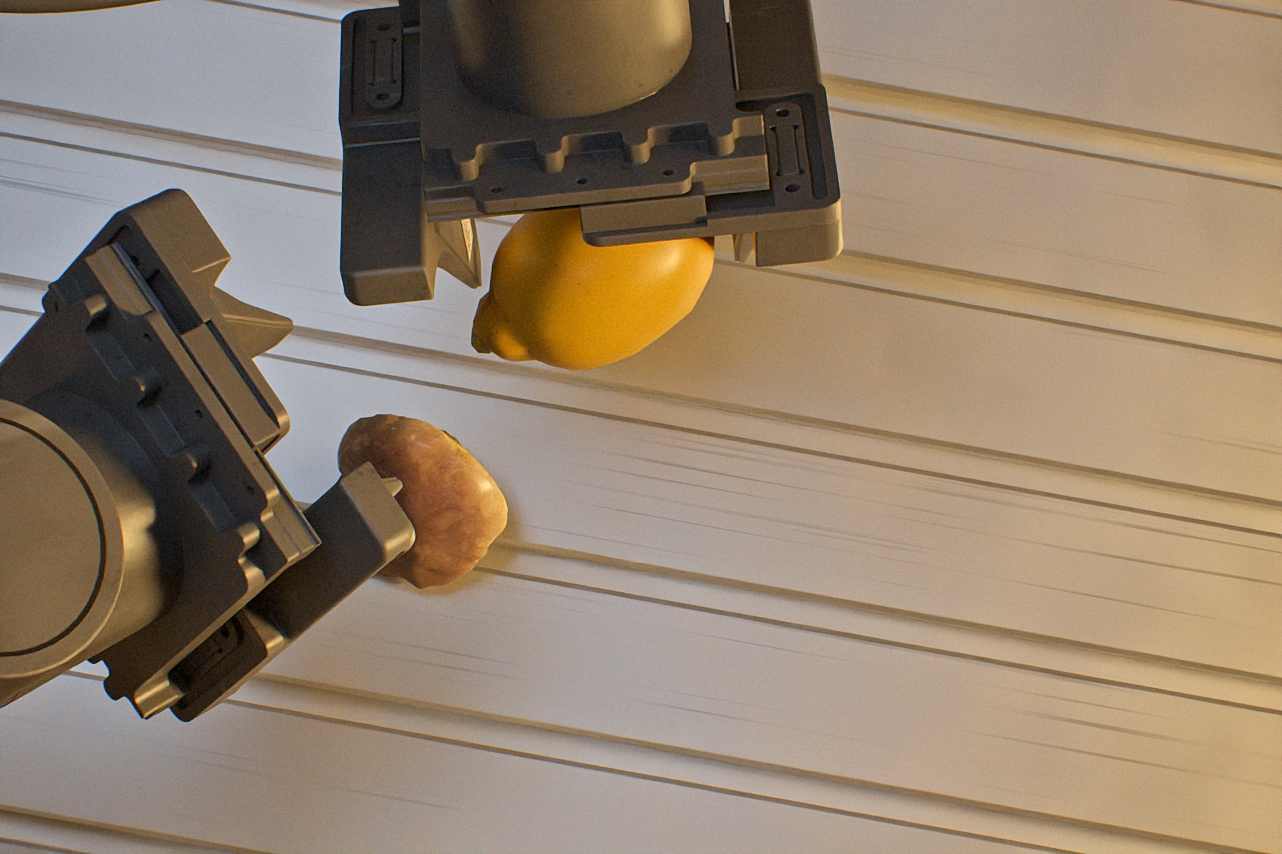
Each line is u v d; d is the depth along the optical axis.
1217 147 1.098
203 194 1.095
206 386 0.788
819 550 1.084
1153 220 1.095
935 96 1.100
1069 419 1.088
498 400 1.088
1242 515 1.097
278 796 1.076
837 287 1.092
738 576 1.083
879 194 1.095
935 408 1.088
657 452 1.087
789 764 1.077
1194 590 1.083
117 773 1.076
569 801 1.076
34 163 1.096
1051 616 1.082
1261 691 1.092
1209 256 1.094
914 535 1.084
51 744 1.077
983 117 1.110
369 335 1.090
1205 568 1.084
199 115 1.097
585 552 1.084
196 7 1.101
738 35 0.919
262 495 0.785
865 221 1.094
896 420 1.088
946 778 1.077
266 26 1.100
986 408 1.088
